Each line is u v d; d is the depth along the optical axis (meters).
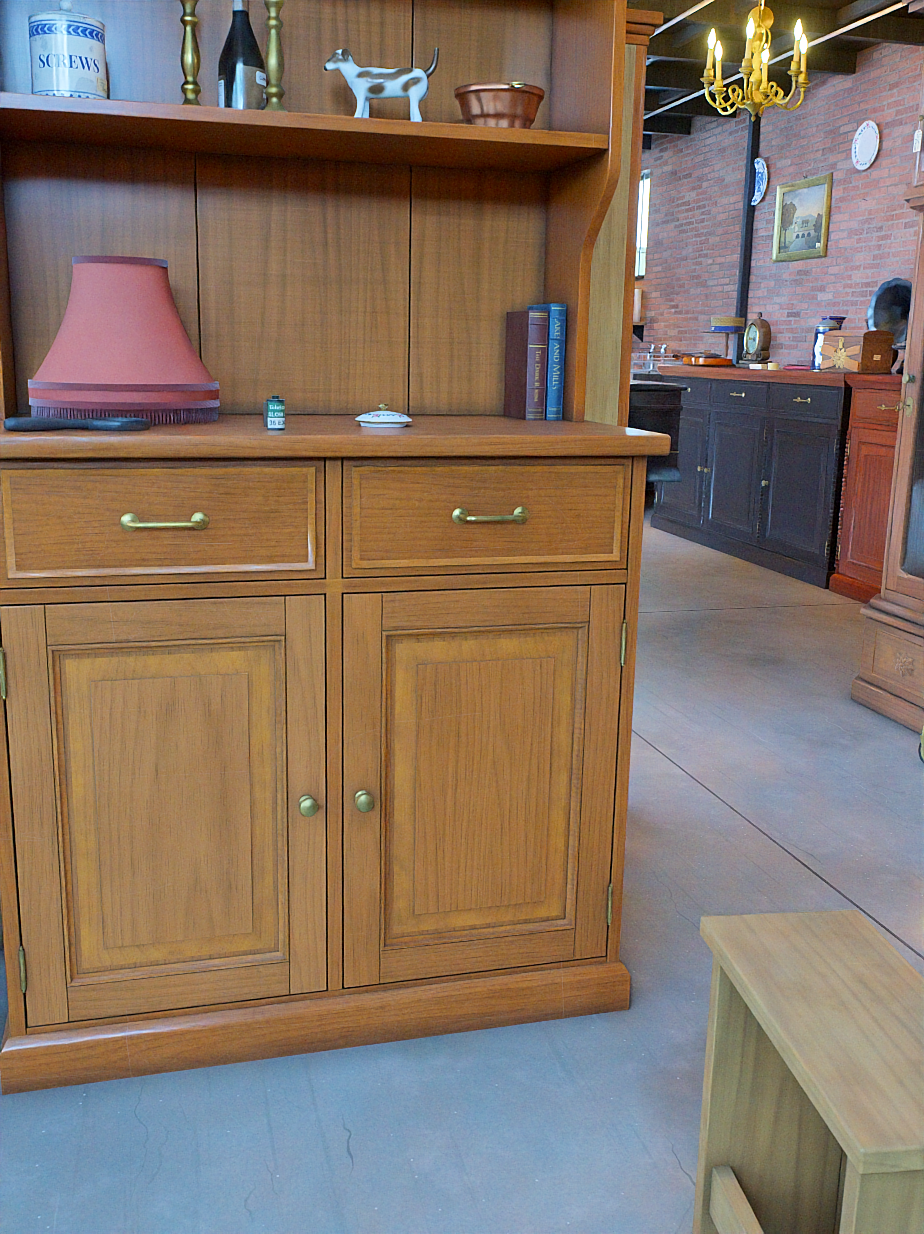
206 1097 1.637
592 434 1.646
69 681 1.555
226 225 1.880
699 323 7.642
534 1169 1.506
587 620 1.724
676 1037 1.803
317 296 1.941
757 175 6.846
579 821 1.793
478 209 1.979
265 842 1.675
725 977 1.234
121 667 1.567
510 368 2.014
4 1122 1.576
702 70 6.325
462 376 2.034
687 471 6.579
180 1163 1.504
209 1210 1.424
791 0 5.041
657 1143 1.561
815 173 6.285
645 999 1.907
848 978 1.138
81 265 1.658
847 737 3.233
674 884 2.320
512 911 1.804
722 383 6.141
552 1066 1.724
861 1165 0.895
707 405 6.317
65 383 1.619
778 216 6.619
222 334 1.915
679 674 3.831
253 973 1.708
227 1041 1.705
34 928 1.608
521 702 1.727
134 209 1.840
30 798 1.568
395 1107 1.624
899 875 2.381
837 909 2.229
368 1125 1.585
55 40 1.599
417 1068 1.712
